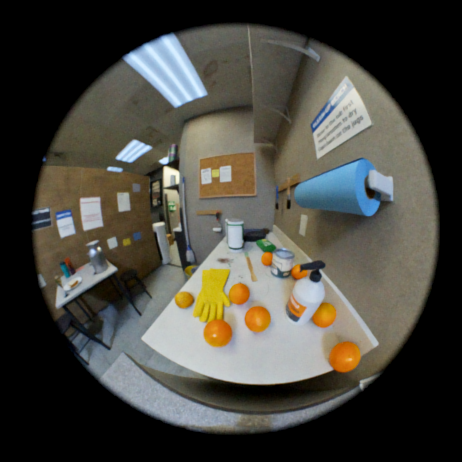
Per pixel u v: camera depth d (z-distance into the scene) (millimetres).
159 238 1775
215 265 552
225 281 406
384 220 71
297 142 412
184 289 353
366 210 85
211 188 1237
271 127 640
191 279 421
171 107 668
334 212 245
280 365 92
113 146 775
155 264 1667
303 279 213
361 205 86
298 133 369
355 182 81
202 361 108
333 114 110
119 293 732
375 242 94
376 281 72
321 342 110
